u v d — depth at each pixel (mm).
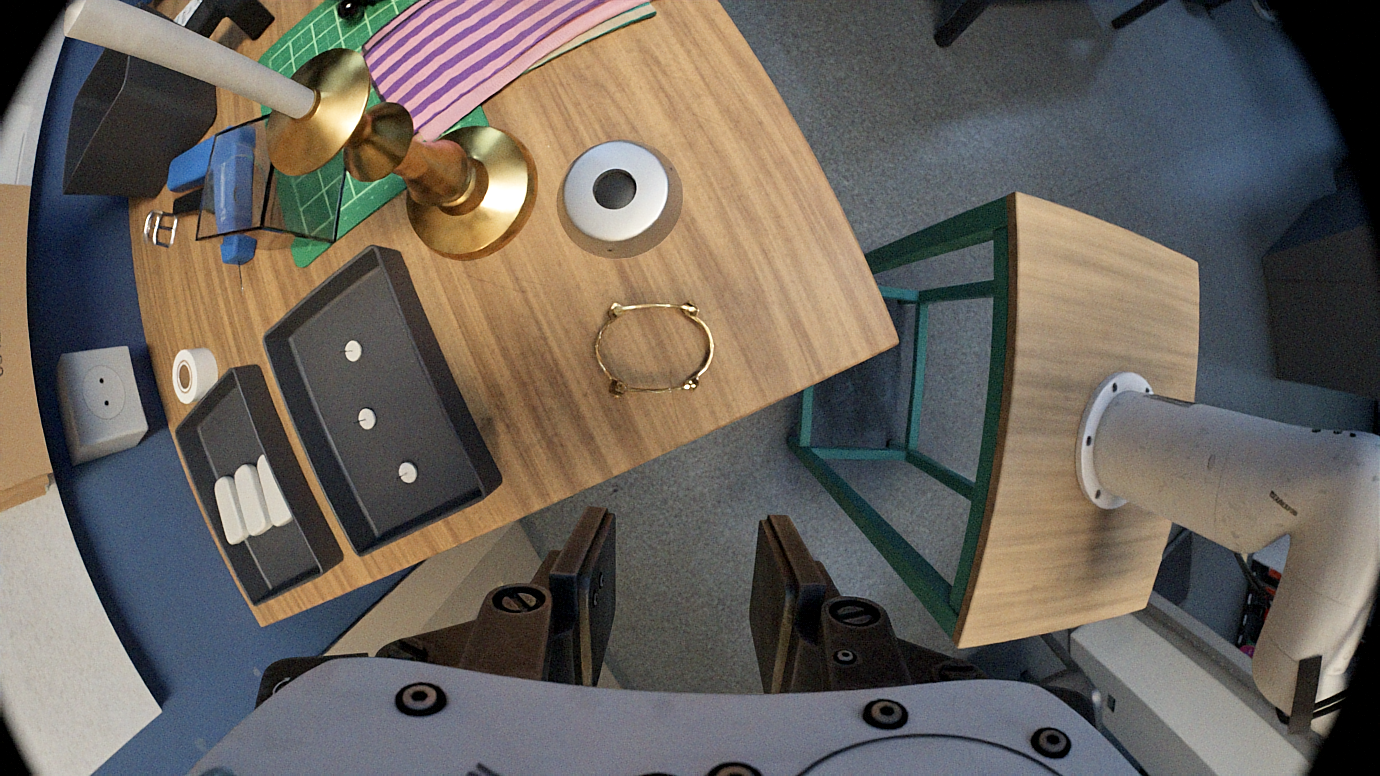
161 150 232
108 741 118
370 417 295
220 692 262
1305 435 111
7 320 94
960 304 1138
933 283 1133
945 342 1156
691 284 285
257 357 300
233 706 267
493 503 310
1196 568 1247
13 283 97
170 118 212
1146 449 257
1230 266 1032
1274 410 1108
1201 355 1107
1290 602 98
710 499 1240
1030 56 986
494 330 292
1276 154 856
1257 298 1035
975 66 1013
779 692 90
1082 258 307
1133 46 913
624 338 291
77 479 191
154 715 175
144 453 277
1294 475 112
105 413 216
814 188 272
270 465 281
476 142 256
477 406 300
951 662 66
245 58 78
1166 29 854
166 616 243
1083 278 310
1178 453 223
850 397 1188
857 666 63
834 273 280
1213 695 624
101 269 243
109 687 145
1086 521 344
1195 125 939
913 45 1017
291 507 287
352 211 278
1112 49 933
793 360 290
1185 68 884
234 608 324
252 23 227
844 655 65
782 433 1208
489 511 311
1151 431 255
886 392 1183
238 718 265
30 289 146
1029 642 1299
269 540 322
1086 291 311
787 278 282
